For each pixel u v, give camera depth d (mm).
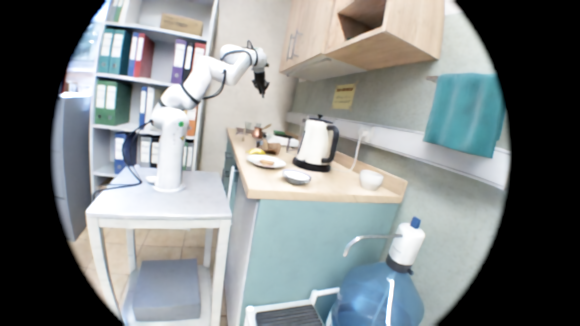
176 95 733
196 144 1537
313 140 852
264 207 575
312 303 677
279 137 1353
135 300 734
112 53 1222
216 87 1785
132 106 1586
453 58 600
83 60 1491
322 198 625
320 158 857
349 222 688
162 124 700
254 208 621
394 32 571
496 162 434
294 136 1803
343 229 687
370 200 690
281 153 1120
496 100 407
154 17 1469
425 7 584
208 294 976
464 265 497
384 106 899
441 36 631
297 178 679
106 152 1543
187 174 968
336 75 1274
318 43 940
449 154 569
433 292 570
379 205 713
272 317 583
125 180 761
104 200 590
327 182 740
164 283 869
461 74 508
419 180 698
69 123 1069
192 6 1535
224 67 813
